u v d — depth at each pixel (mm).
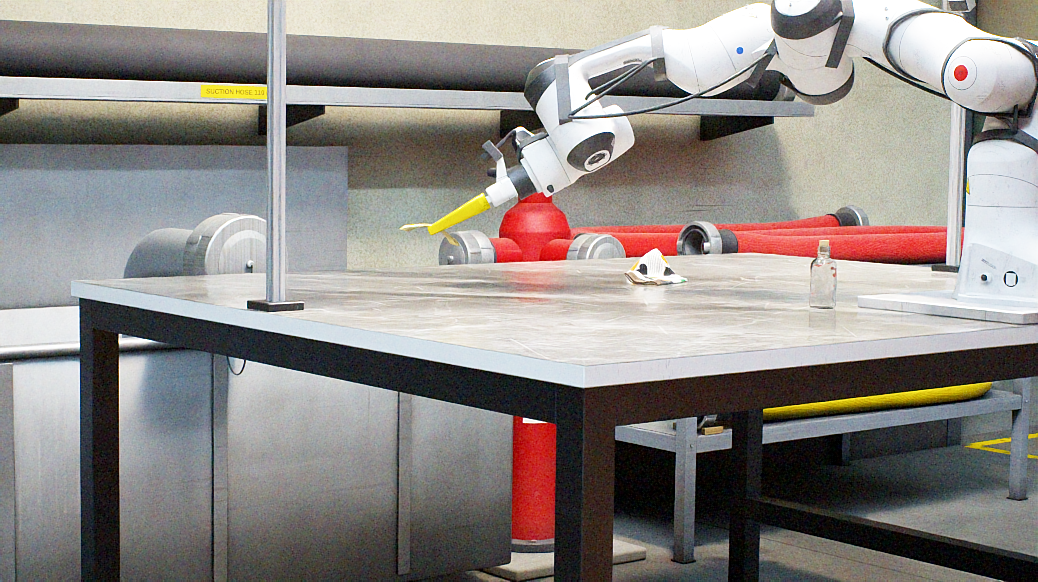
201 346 2715
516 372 2116
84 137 4055
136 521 3426
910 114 5807
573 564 2066
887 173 5758
